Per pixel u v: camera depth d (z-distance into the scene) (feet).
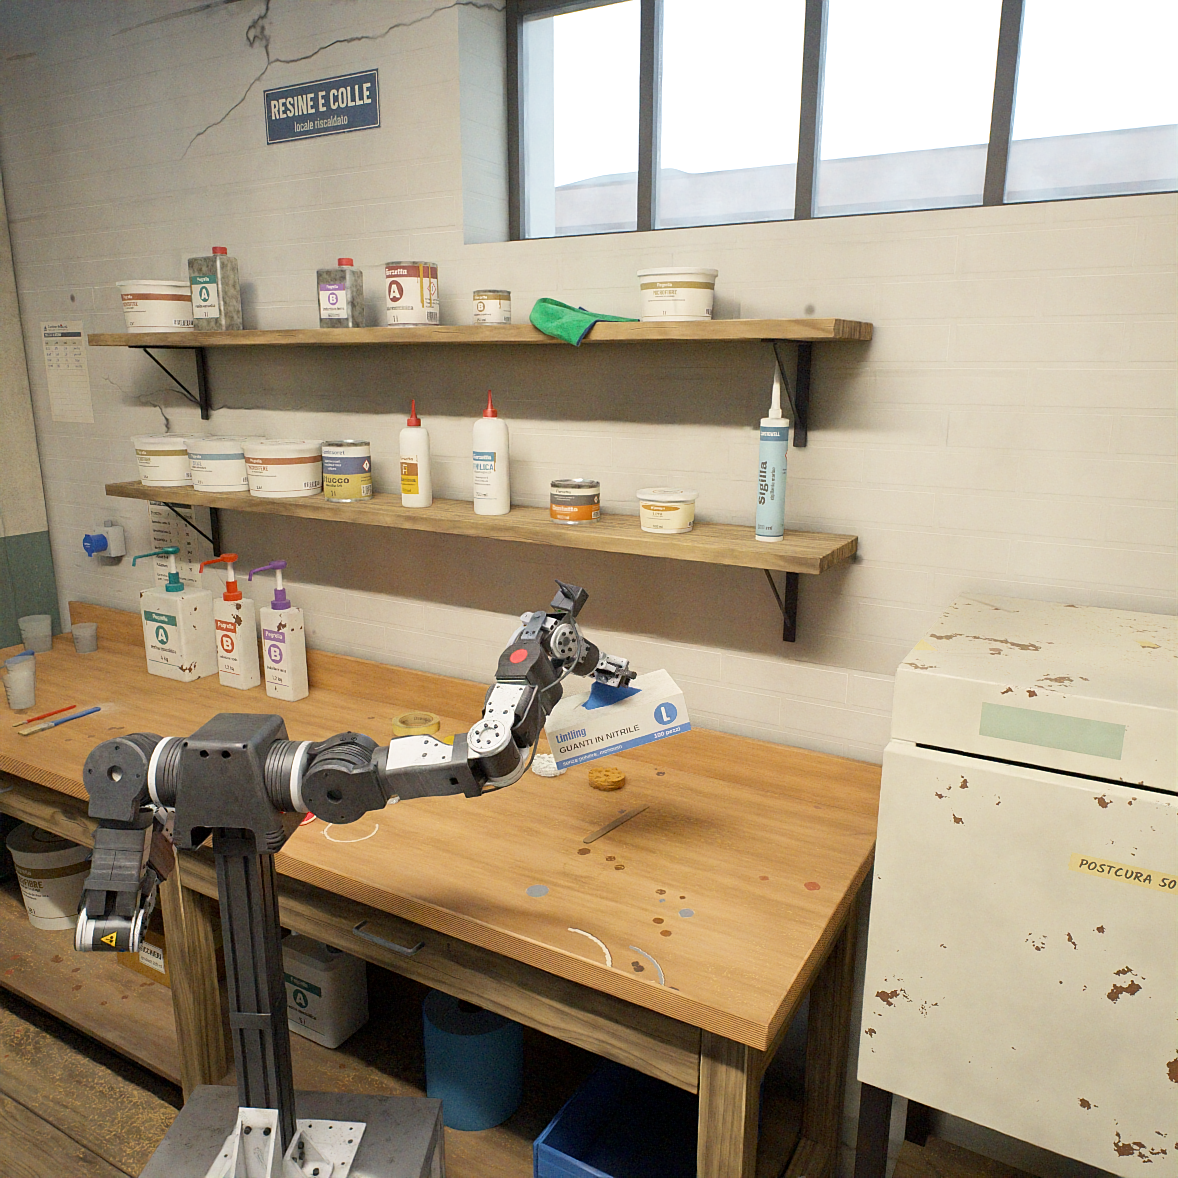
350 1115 5.407
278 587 7.977
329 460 7.133
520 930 4.848
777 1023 4.308
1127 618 4.961
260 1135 4.725
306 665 8.153
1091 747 3.824
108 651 9.501
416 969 5.441
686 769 6.710
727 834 5.837
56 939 8.684
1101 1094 3.973
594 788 6.431
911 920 4.238
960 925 4.130
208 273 7.476
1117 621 4.903
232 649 8.317
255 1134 4.726
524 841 5.748
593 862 5.508
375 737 7.336
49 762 6.870
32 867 8.610
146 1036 7.438
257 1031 4.613
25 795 7.258
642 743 5.046
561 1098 6.818
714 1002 4.305
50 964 8.324
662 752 6.781
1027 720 3.926
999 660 4.258
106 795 4.285
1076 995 3.942
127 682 8.585
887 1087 4.466
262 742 4.254
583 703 5.213
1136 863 3.723
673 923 4.910
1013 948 4.034
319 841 5.744
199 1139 5.239
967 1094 4.272
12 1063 7.982
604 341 5.969
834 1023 6.270
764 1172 6.198
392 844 5.710
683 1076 4.631
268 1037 4.616
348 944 5.698
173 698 8.179
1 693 8.295
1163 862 3.674
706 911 5.018
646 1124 6.553
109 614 9.800
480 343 6.673
